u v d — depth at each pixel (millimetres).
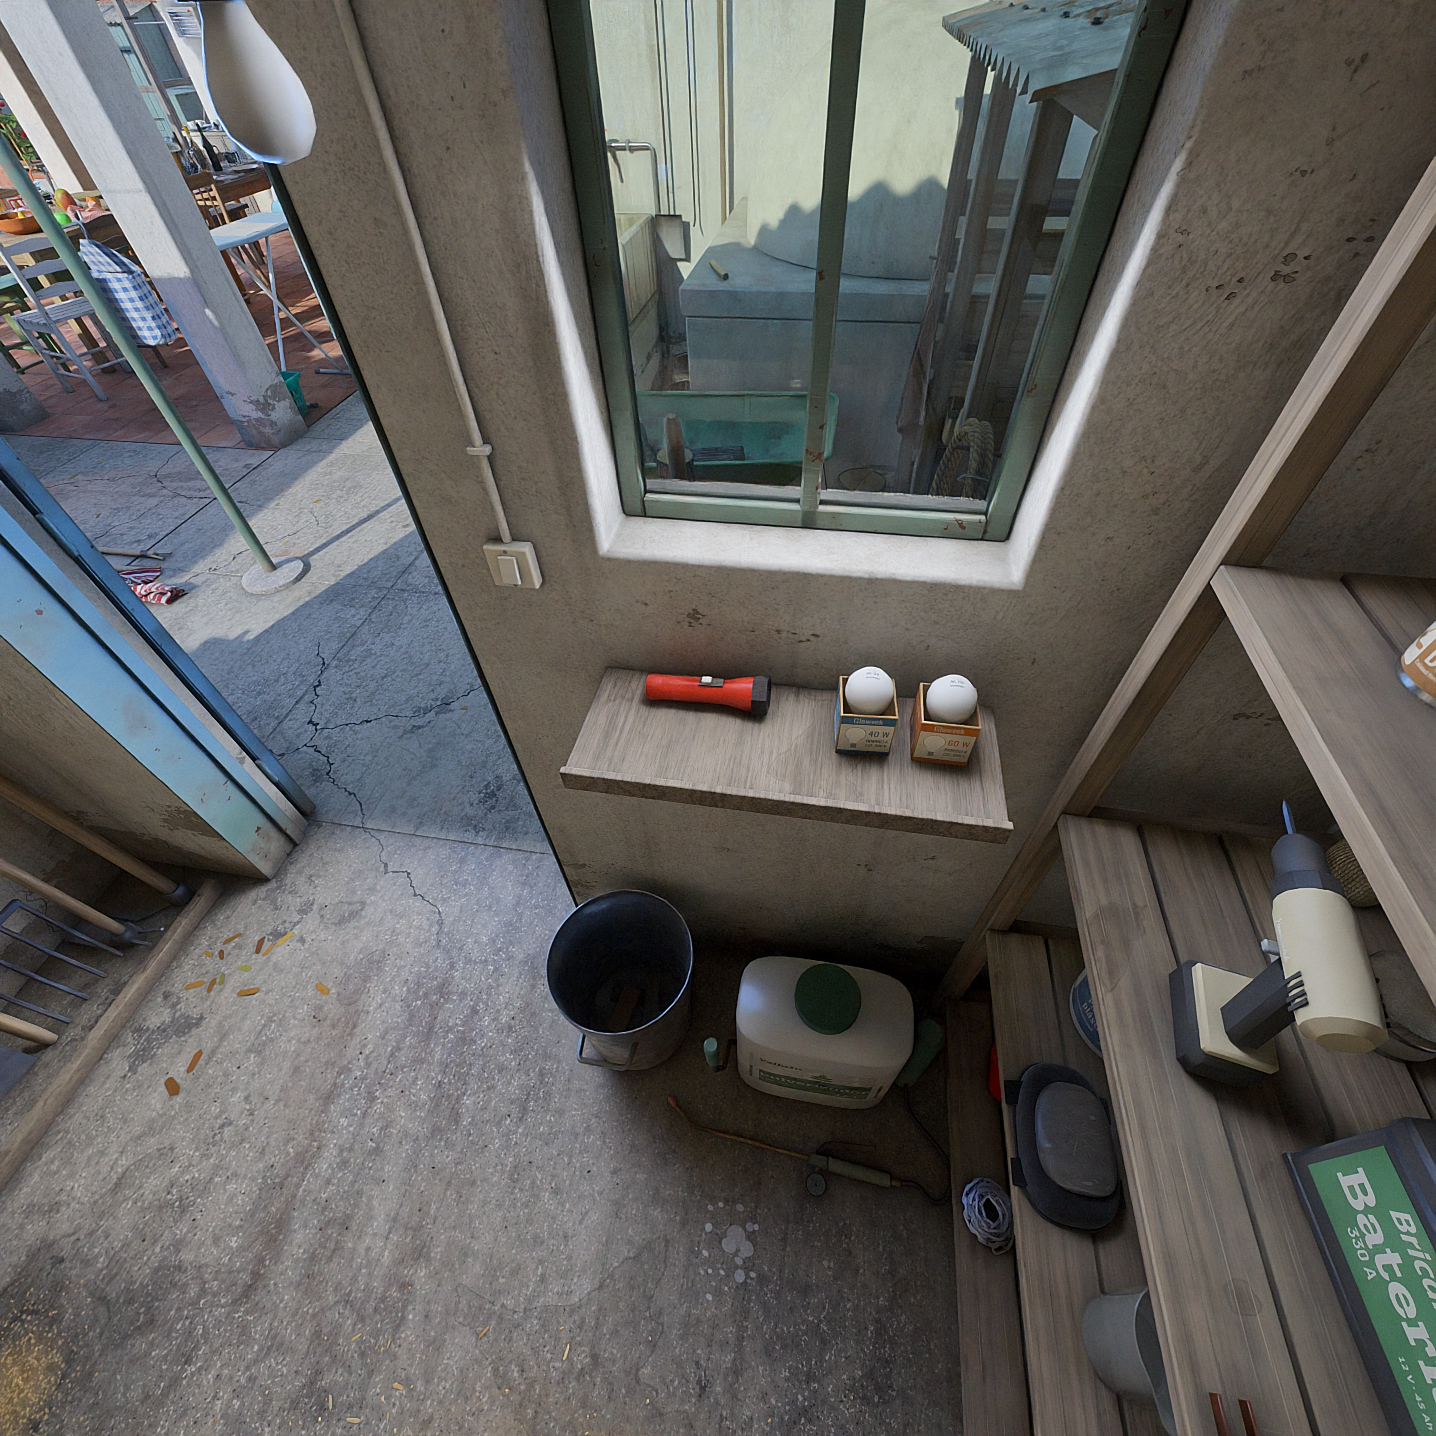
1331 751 471
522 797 2059
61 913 1772
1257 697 833
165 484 3482
